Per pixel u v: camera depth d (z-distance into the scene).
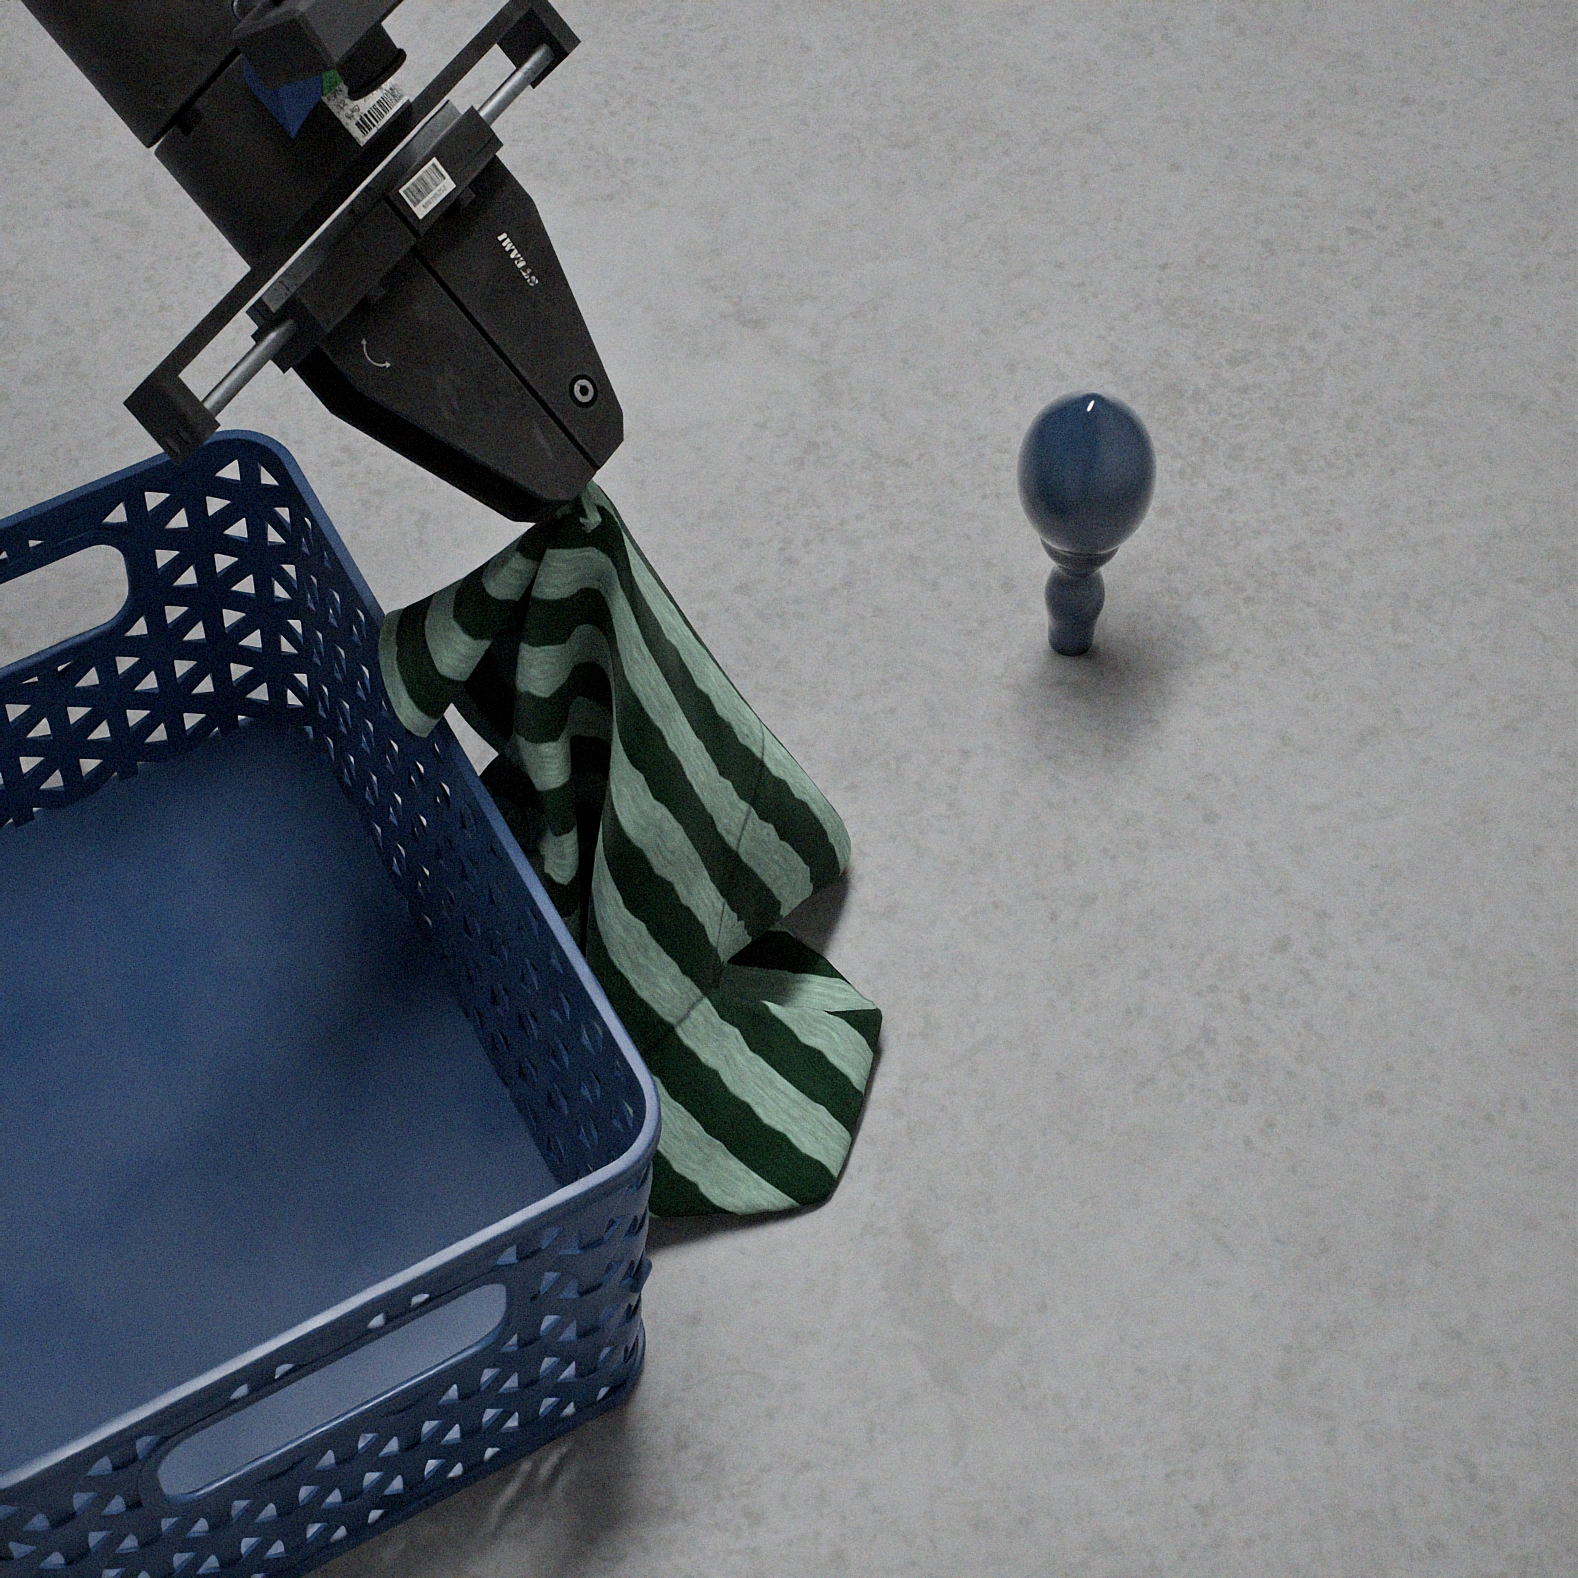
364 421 0.847
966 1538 0.890
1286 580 1.095
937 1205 0.951
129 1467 0.792
